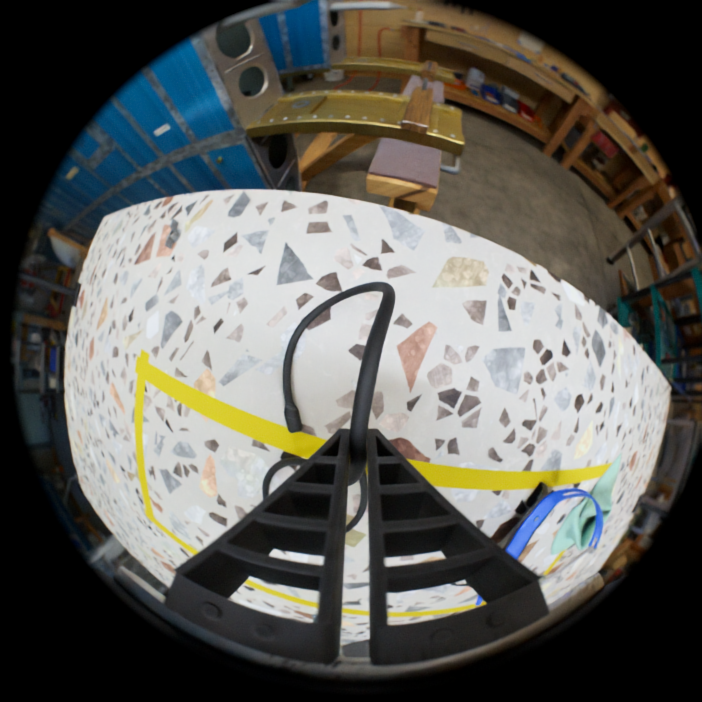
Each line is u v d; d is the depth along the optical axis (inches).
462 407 7.63
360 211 8.44
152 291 8.32
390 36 21.19
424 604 6.36
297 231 8.39
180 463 7.46
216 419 7.67
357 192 39.32
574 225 38.88
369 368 3.48
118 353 8.04
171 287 8.29
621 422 7.16
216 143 11.12
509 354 7.79
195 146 10.75
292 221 8.45
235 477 7.43
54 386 21.01
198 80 3.54
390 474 3.00
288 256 8.28
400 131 10.12
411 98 9.41
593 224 39.23
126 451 7.43
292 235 8.37
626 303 28.90
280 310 8.07
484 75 29.71
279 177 18.38
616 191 39.67
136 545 6.24
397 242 8.27
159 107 4.08
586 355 7.70
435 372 7.77
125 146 5.85
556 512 6.83
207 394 7.78
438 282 8.10
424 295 8.05
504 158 40.97
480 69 27.20
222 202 8.70
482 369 7.75
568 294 8.01
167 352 7.98
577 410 7.45
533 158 41.58
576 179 41.52
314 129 10.82
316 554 2.05
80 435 7.36
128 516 6.73
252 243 8.38
